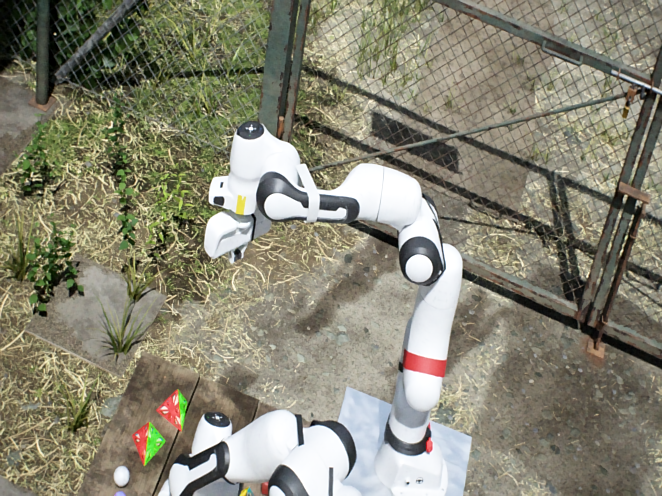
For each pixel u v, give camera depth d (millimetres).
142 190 5226
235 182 2791
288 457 2359
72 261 4819
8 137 5276
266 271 5030
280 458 2400
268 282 4985
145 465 3121
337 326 4889
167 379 3342
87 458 4171
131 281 4809
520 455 4605
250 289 4933
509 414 4746
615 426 4824
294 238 5216
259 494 3132
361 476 3227
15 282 4685
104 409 4337
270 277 5009
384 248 5296
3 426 4193
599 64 4553
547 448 4661
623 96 4583
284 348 4739
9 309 4580
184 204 5220
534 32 4586
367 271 5165
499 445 4618
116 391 4407
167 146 5478
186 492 2602
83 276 4773
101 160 5310
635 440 4793
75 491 4067
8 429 4189
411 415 3100
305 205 2713
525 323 5145
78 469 4132
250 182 2784
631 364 5104
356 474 3228
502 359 4958
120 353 4529
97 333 4576
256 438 2430
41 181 5129
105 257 4886
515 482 4505
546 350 5053
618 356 5122
